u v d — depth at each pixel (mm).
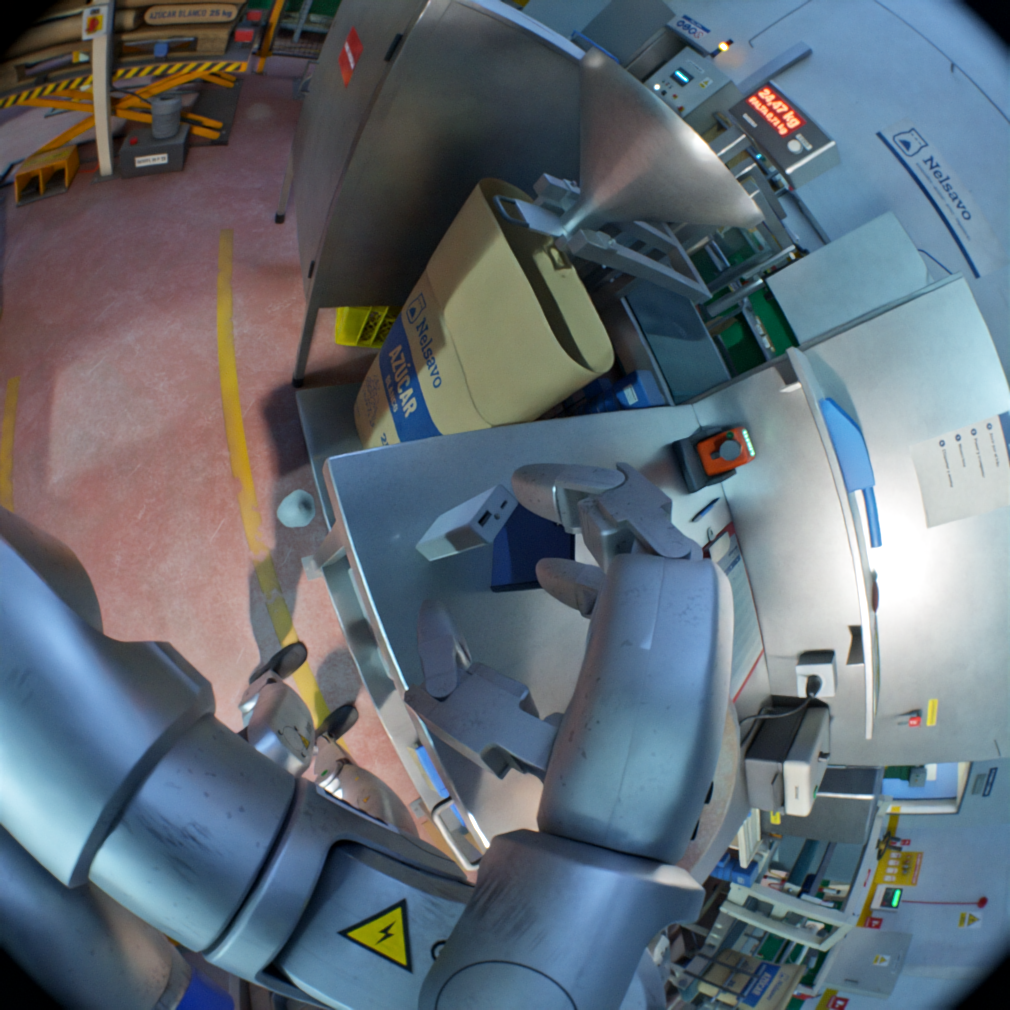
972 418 299
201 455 894
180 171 894
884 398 426
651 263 499
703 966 995
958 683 333
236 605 867
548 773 73
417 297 709
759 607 702
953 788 1628
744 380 632
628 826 56
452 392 686
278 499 1008
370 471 337
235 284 1030
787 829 722
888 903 1136
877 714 479
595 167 329
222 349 977
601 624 88
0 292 404
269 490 998
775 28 1221
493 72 350
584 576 181
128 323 778
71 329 637
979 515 311
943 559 374
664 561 95
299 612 966
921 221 1369
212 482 901
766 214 663
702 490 670
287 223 1188
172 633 738
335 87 463
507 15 267
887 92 905
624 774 63
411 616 325
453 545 290
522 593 395
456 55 305
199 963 323
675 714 66
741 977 811
